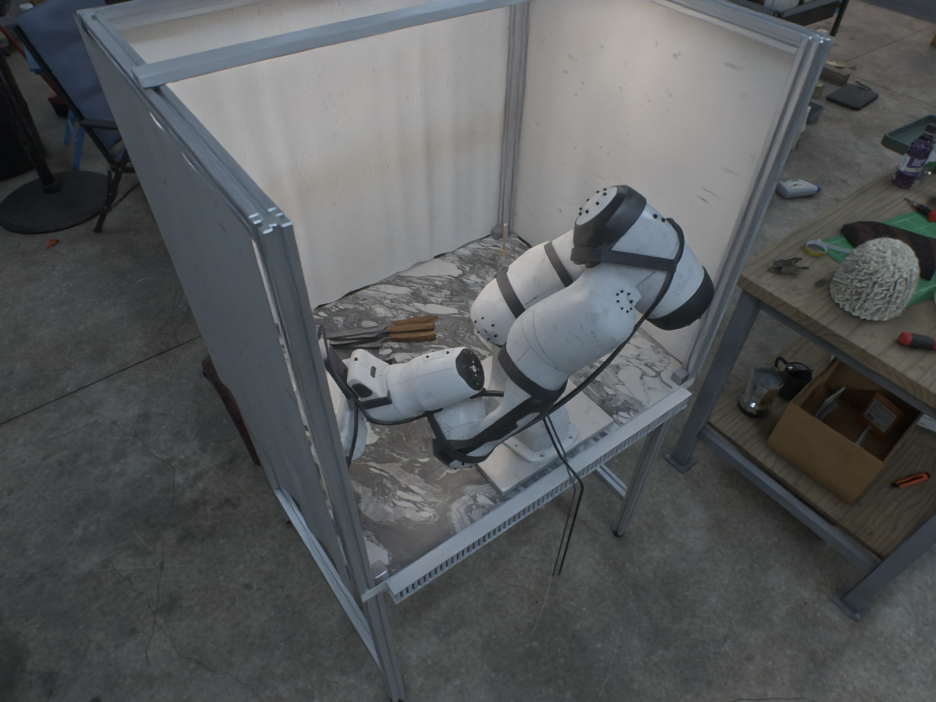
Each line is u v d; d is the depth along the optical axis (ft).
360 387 3.070
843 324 4.892
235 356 3.158
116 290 9.274
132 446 7.319
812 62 3.063
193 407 7.752
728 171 3.861
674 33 3.750
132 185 11.333
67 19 8.573
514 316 3.405
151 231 10.337
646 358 4.960
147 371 8.154
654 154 4.275
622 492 6.217
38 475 7.004
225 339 3.412
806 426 6.080
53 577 6.177
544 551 6.522
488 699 5.515
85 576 6.197
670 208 4.395
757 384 6.564
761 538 6.667
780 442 6.427
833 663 5.766
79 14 3.067
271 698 5.473
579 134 4.811
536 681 5.629
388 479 4.130
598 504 6.926
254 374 3.037
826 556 6.530
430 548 3.796
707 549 6.569
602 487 7.080
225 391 7.114
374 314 5.250
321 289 5.218
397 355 4.924
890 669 5.729
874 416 6.615
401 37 4.289
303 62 3.985
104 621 5.893
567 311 2.622
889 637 5.938
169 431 7.486
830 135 13.371
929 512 6.068
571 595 6.198
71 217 10.411
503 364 2.913
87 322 8.778
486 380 4.680
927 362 4.617
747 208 3.749
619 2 3.975
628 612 6.087
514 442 4.252
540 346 2.734
